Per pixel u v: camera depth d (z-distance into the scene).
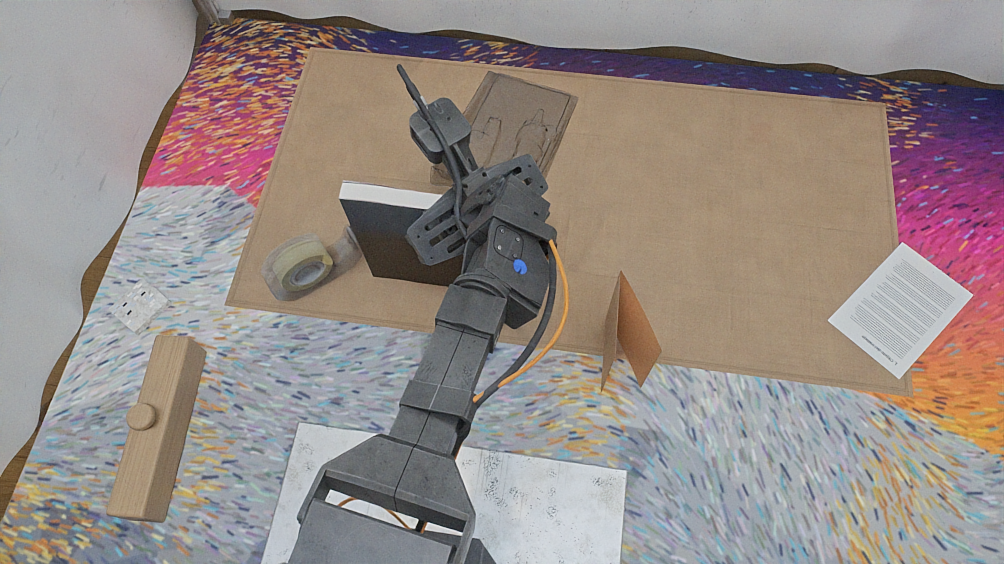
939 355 0.916
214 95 1.133
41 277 0.901
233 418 0.911
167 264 1.007
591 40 1.133
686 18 1.092
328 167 1.067
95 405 0.924
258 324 0.964
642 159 1.055
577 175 1.047
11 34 0.807
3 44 0.793
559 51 1.148
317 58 1.157
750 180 1.034
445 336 0.511
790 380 0.908
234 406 0.917
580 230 1.009
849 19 1.037
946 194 1.015
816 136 1.063
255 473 0.881
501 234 0.558
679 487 0.858
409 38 1.170
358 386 0.923
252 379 0.932
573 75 1.126
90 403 0.925
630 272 0.979
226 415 0.913
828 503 0.845
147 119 1.089
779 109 1.086
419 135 0.653
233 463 0.887
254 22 1.196
